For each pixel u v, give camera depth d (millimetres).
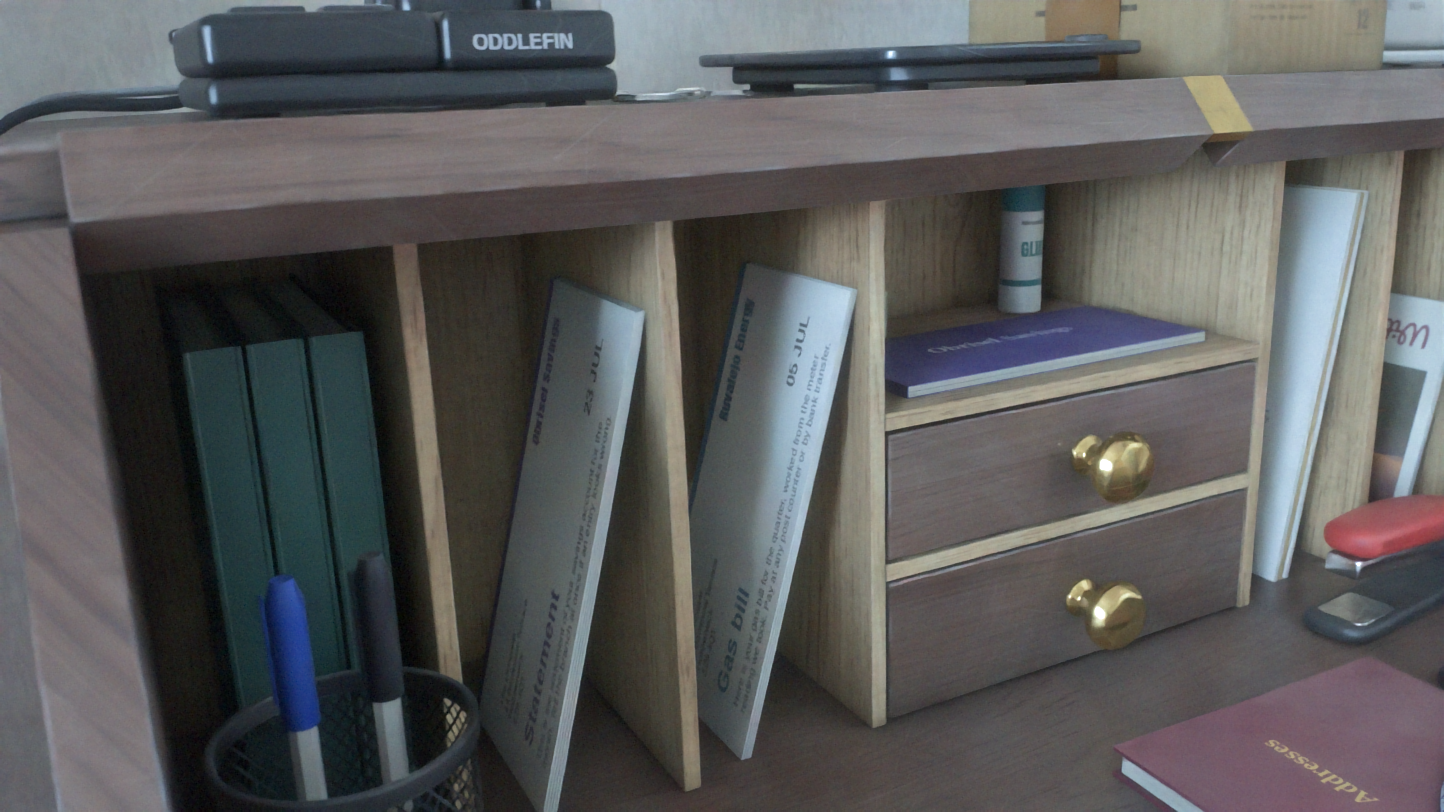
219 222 315
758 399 561
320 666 433
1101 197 709
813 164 392
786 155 389
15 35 516
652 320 465
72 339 285
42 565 261
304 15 364
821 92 554
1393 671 566
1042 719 561
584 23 404
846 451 538
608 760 538
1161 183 668
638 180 364
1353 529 620
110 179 303
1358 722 524
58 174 317
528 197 353
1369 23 589
